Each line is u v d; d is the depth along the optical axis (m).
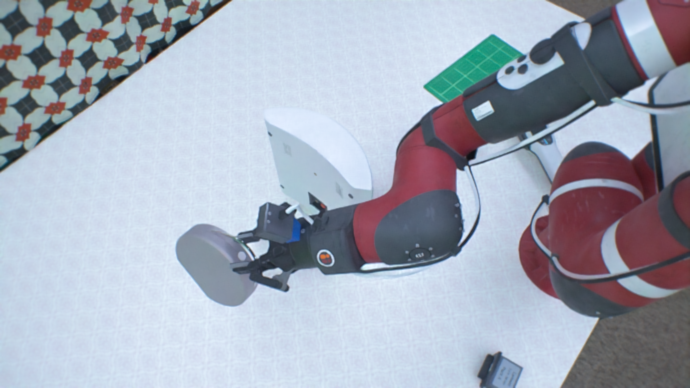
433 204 0.567
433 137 0.615
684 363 1.727
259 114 1.262
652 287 0.566
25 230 1.105
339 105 1.276
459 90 1.297
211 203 1.137
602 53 0.493
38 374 0.956
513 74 0.557
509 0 1.467
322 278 1.050
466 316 1.010
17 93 1.118
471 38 1.392
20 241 1.092
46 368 0.962
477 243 1.089
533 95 0.545
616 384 1.693
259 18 1.431
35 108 1.176
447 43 1.382
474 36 1.395
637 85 0.508
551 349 0.978
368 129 1.239
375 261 0.617
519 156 1.199
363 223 0.600
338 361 0.968
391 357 0.971
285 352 0.976
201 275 0.802
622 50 0.483
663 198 0.510
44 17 1.073
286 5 1.458
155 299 1.028
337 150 0.868
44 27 1.080
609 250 0.597
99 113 1.264
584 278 0.562
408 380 0.950
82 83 1.232
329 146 0.872
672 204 0.493
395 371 0.958
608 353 1.743
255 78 1.321
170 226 1.109
